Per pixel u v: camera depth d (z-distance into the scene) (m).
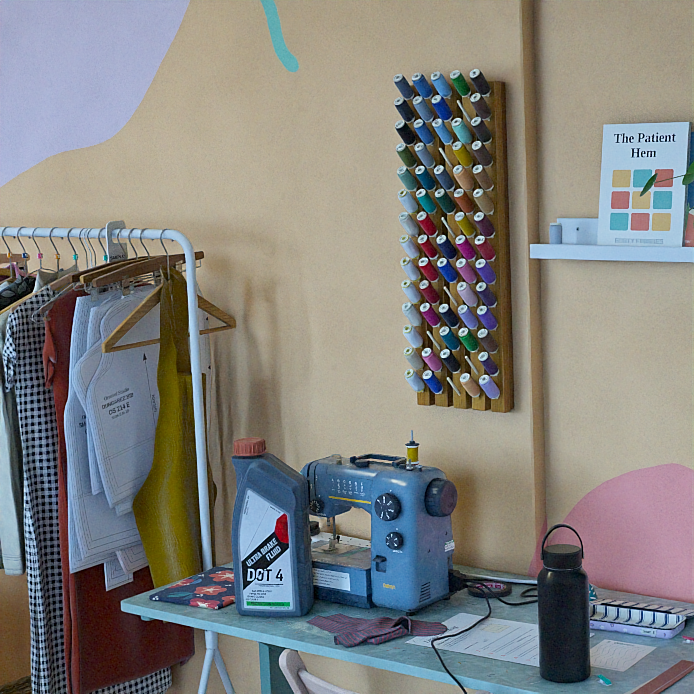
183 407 3.791
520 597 3.396
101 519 3.790
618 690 2.832
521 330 3.490
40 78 4.324
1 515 3.935
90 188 4.261
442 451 3.665
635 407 3.400
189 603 3.429
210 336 4.065
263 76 3.842
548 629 2.872
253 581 3.323
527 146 3.432
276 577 3.310
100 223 4.256
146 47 4.066
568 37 3.379
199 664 4.251
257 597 3.326
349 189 3.728
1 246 4.516
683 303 3.299
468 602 3.377
